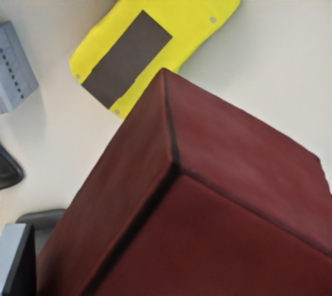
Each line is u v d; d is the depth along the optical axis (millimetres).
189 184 160
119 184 185
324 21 535
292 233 166
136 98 600
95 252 175
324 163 601
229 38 576
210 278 172
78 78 614
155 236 166
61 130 706
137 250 168
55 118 701
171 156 160
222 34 577
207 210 163
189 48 552
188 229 165
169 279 172
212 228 165
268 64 574
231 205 162
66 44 647
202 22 535
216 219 164
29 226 197
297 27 546
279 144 205
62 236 213
